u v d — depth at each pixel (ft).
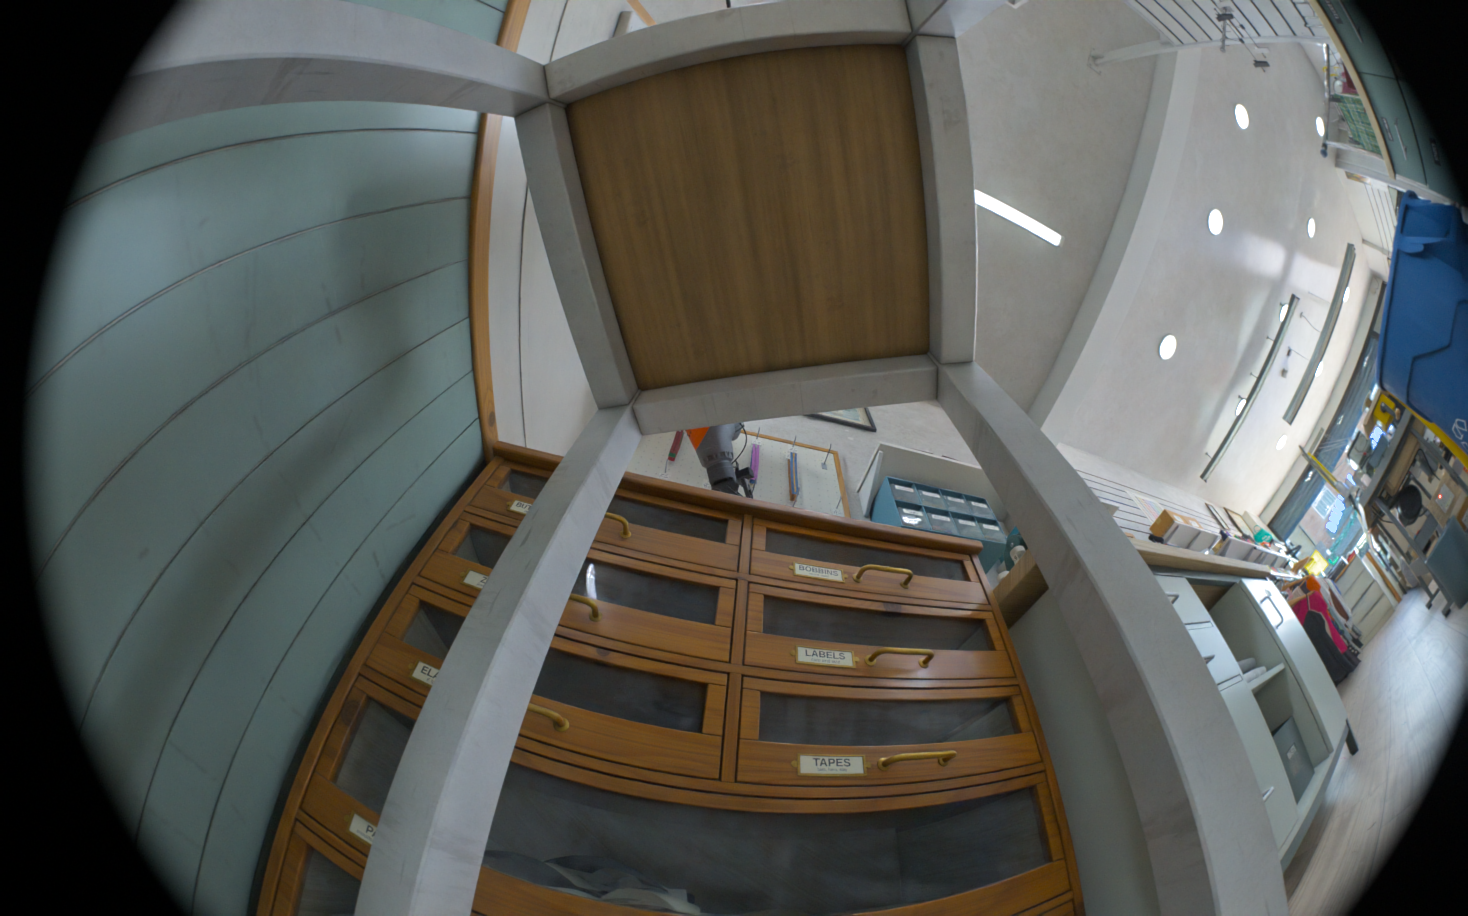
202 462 0.381
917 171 0.992
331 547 0.940
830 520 2.262
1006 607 2.196
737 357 1.352
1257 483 9.780
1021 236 6.511
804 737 1.926
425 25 0.306
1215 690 0.286
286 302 0.597
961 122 0.803
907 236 1.108
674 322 1.286
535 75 0.690
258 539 0.595
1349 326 4.903
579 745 1.079
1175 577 1.982
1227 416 8.233
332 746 0.655
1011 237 6.552
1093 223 6.092
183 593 0.279
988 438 0.911
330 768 0.592
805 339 1.311
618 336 1.275
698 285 1.218
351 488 1.042
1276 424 8.133
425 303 1.274
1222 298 6.286
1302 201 3.628
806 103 0.898
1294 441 8.442
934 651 1.742
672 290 1.227
